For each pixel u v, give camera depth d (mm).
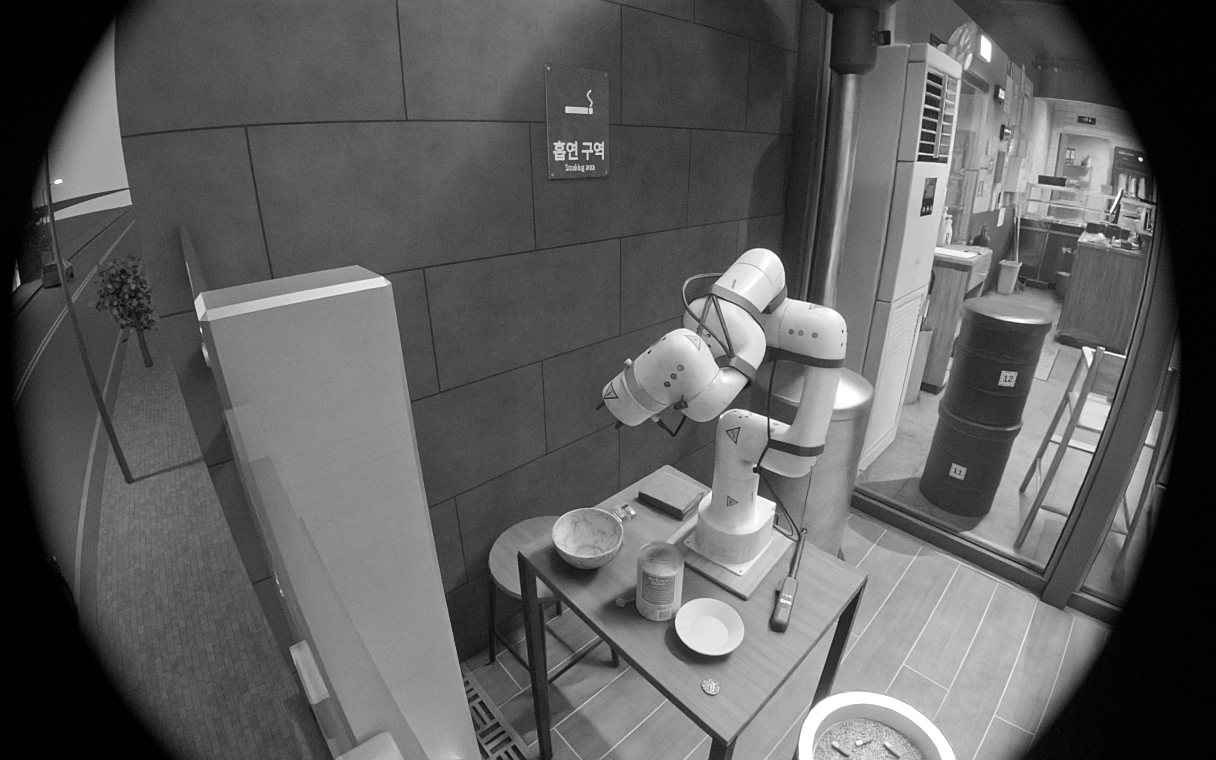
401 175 1014
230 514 955
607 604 848
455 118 1055
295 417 189
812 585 871
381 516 225
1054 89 5100
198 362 855
